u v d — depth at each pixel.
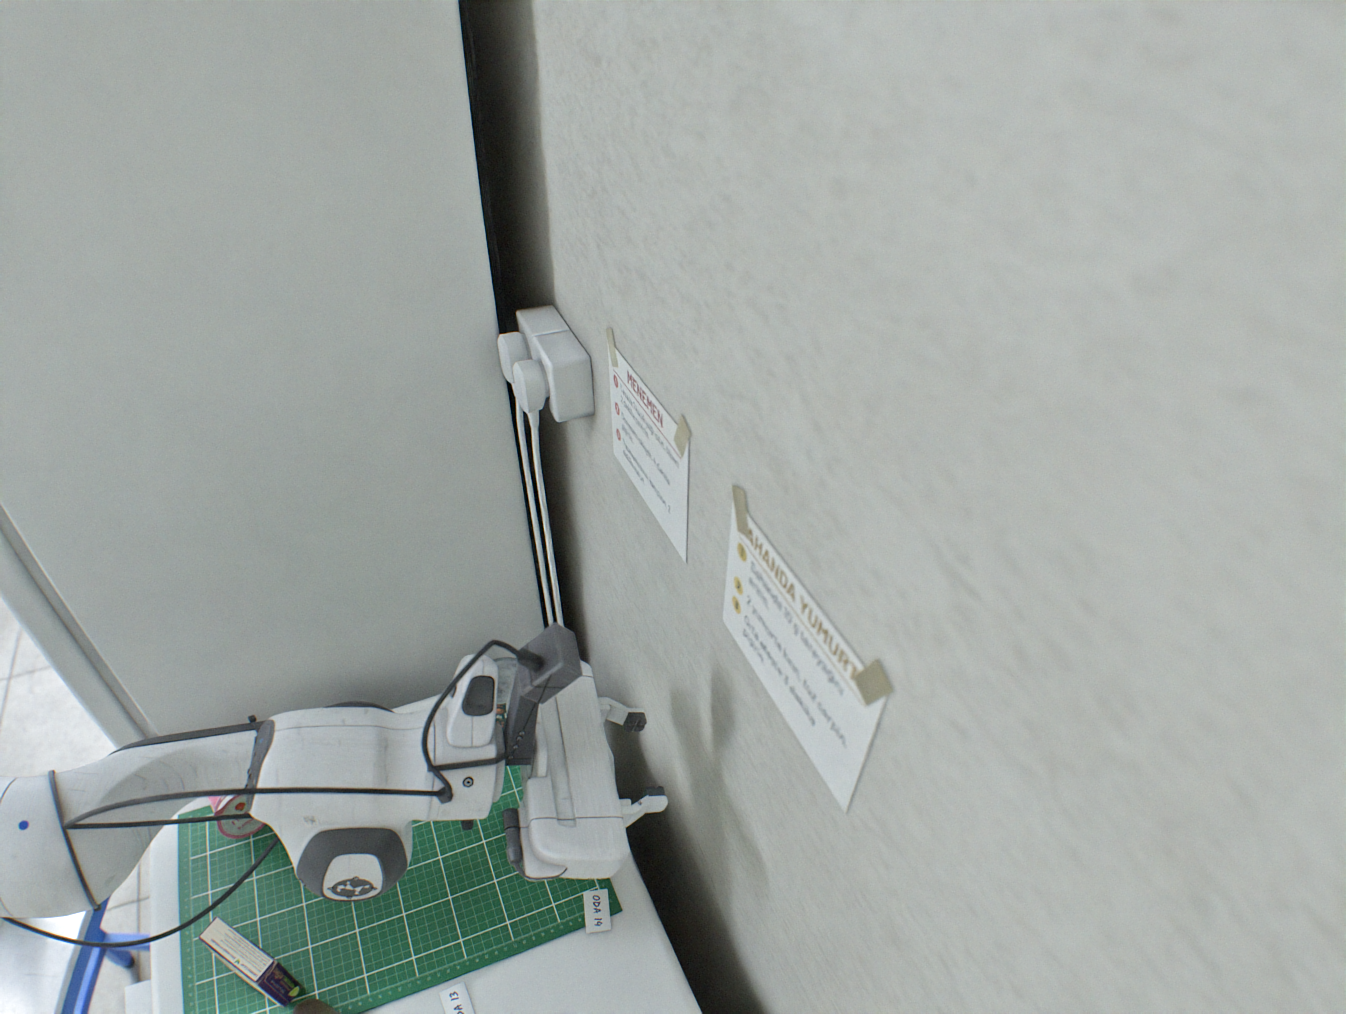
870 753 0.432
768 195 0.377
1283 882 0.208
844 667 0.431
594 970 0.751
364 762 0.543
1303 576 0.185
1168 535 0.221
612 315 0.657
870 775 0.439
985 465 0.287
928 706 0.365
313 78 0.598
